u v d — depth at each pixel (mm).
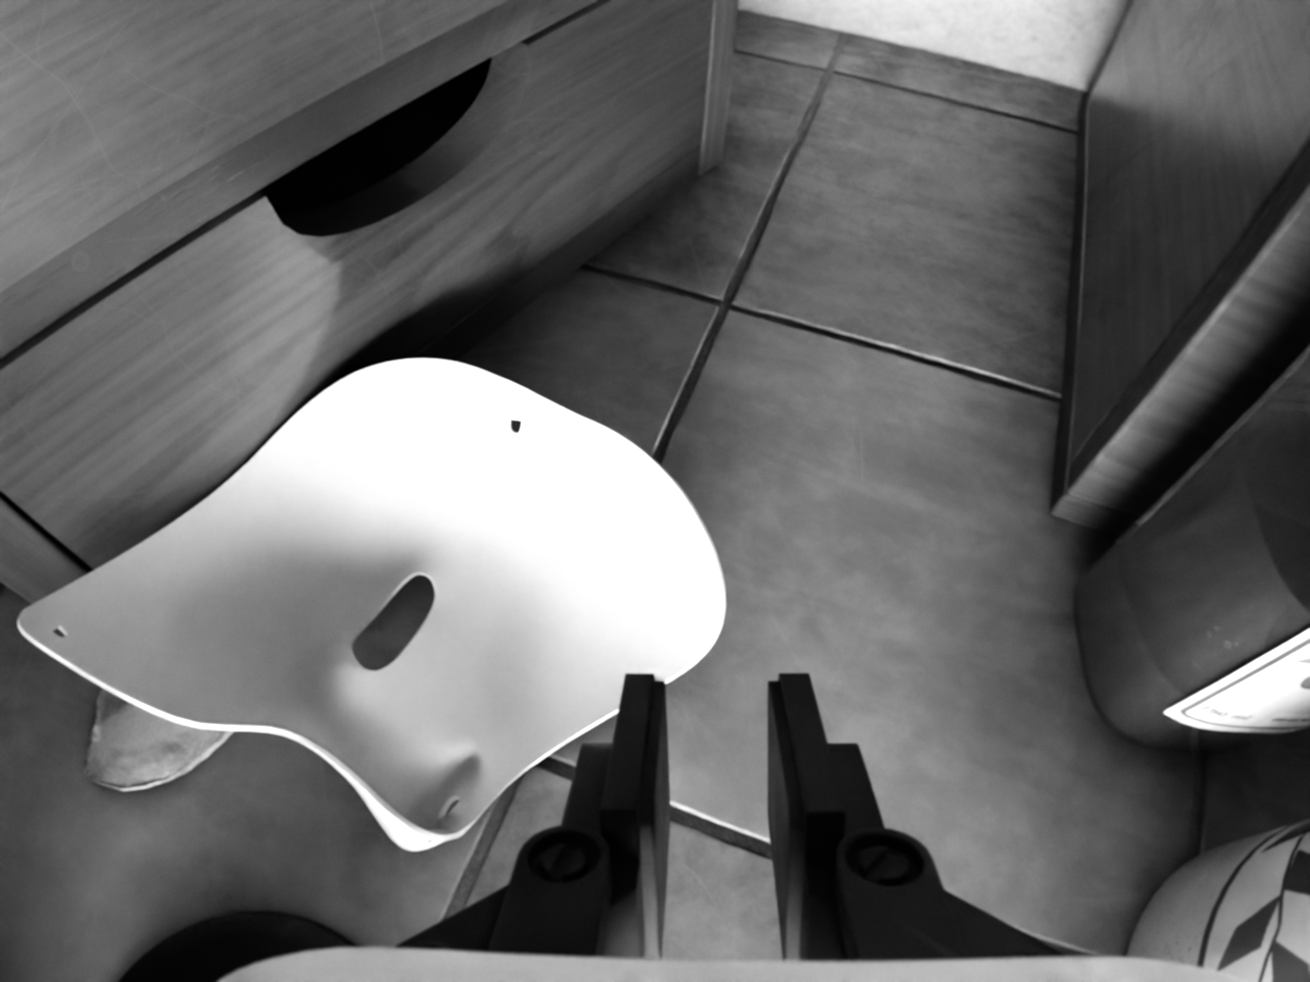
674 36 298
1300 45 167
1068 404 290
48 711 237
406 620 255
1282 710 186
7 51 137
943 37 437
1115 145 321
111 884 211
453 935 93
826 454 291
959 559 267
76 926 204
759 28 456
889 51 444
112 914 206
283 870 215
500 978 64
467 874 216
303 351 248
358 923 208
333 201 321
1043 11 403
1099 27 398
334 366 262
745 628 254
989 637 252
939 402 304
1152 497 248
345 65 200
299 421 257
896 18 439
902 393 306
